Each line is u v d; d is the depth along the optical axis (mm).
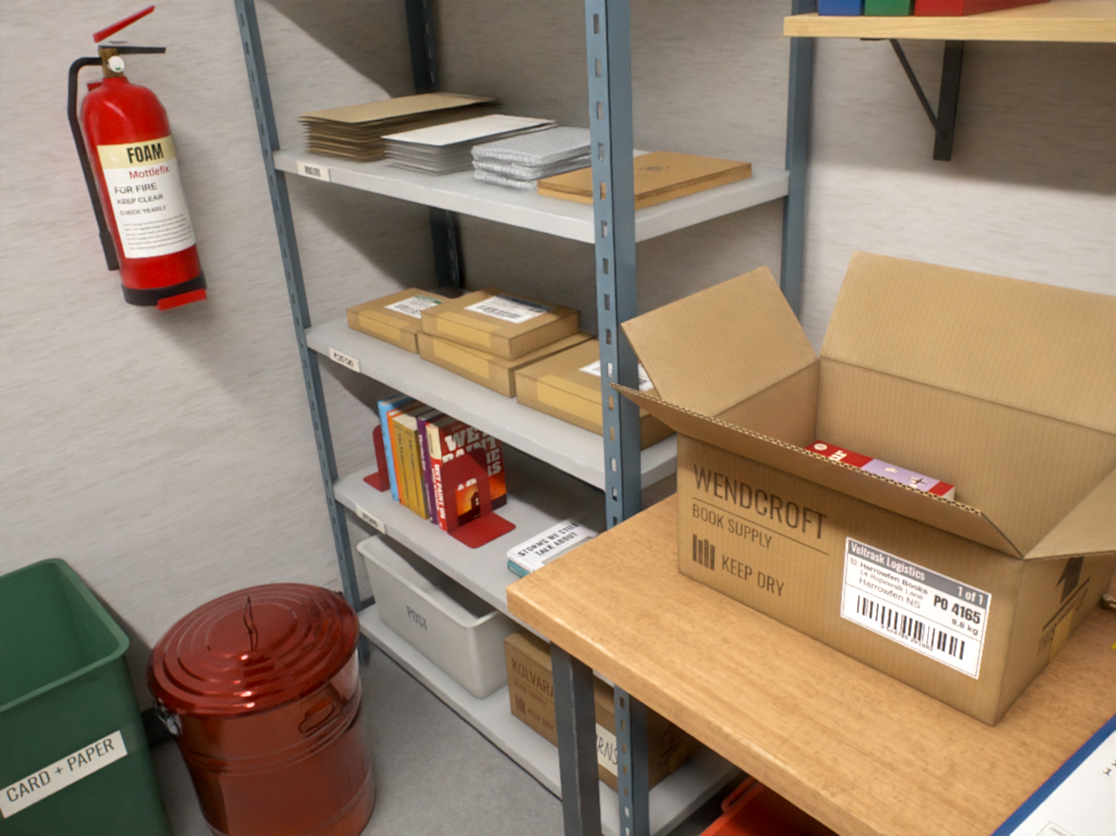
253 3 1844
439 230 2279
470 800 2055
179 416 2069
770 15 1477
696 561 1178
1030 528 1168
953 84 1279
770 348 1260
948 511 802
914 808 865
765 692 1009
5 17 1655
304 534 2370
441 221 2275
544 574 1224
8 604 1887
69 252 1830
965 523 821
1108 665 1016
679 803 1840
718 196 1384
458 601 2452
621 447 1392
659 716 1816
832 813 886
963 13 1028
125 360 1958
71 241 1827
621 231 1265
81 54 1748
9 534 1904
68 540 1986
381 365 1895
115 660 1645
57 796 1651
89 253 1854
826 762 918
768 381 1237
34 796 1620
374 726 2271
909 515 919
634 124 1758
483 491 2071
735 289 1266
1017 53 1230
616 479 1426
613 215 1248
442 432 1951
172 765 2194
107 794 1715
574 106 1858
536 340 1746
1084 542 843
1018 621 903
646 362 1140
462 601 2451
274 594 1970
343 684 1836
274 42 1975
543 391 1632
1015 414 1133
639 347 1143
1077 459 1097
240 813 1827
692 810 1850
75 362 1894
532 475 2247
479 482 2056
